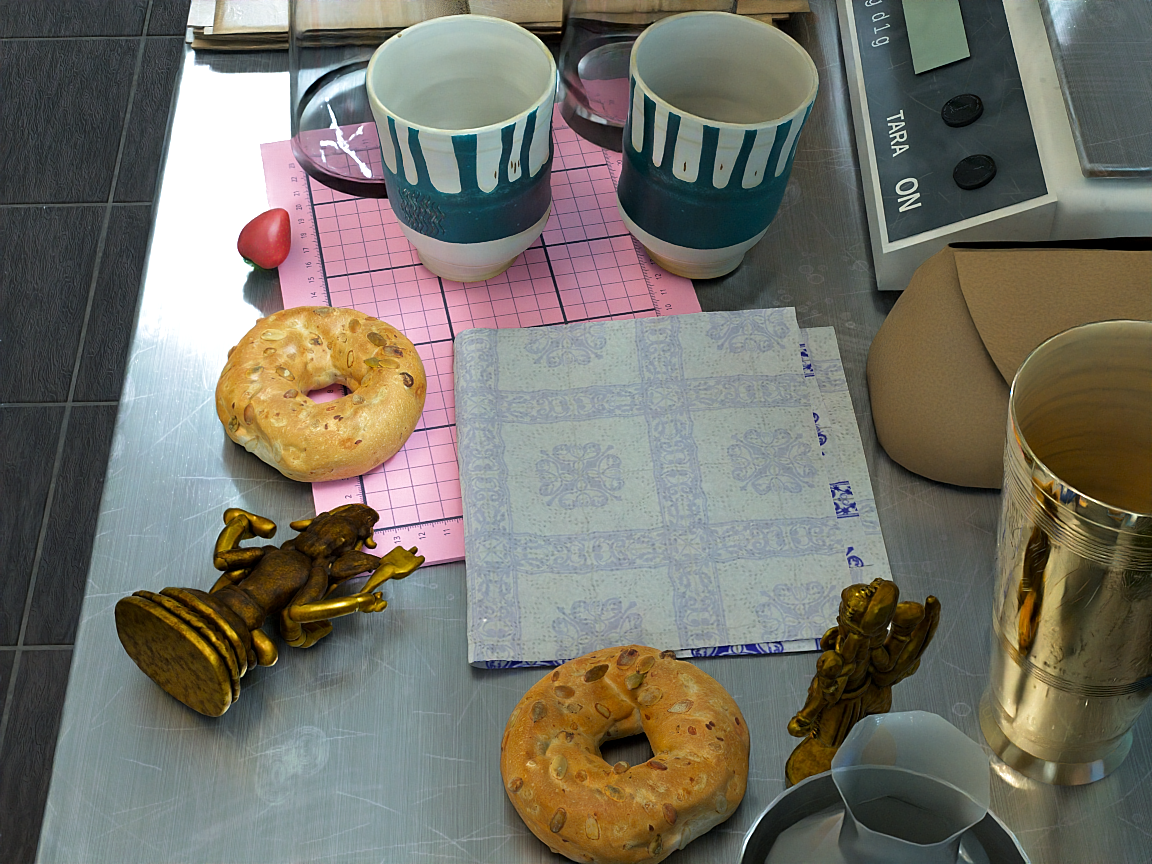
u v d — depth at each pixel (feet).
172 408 2.829
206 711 2.442
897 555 2.643
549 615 2.562
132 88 7.776
